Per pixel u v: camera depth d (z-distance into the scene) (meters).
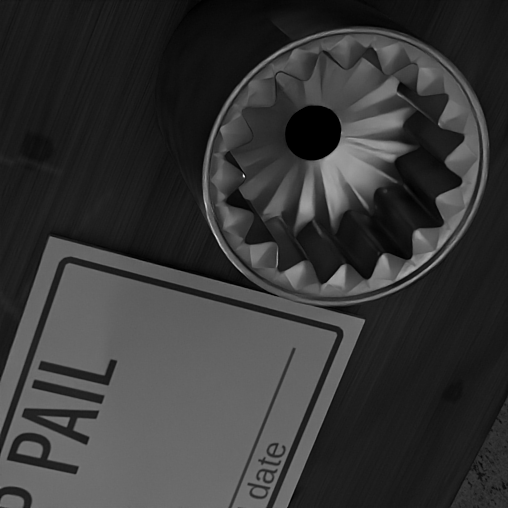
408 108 0.209
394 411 0.258
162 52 0.224
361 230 0.206
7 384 0.238
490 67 0.237
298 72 0.184
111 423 0.245
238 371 0.247
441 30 0.233
